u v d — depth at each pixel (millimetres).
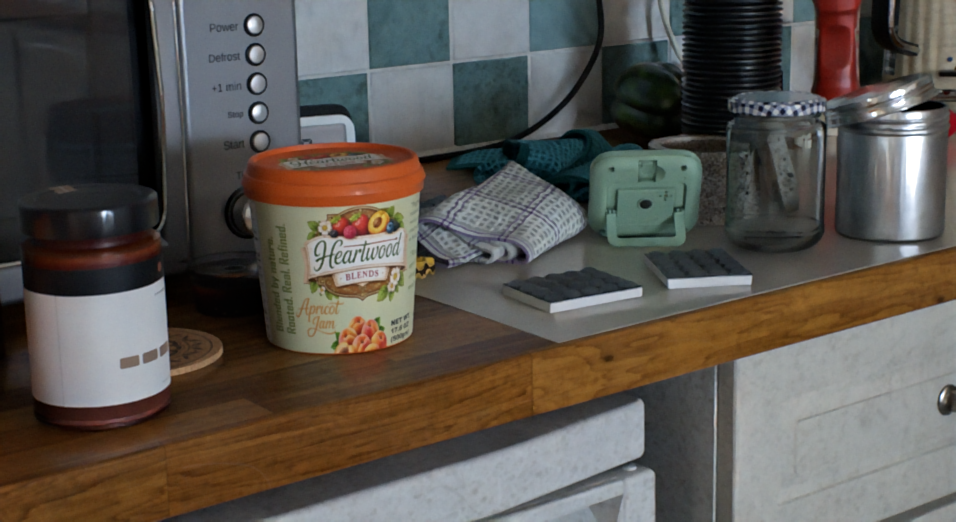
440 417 952
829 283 1146
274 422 882
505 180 1282
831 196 1424
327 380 945
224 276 1068
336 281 980
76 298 849
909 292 1203
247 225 1145
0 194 1063
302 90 1570
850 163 1255
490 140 1721
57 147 1081
